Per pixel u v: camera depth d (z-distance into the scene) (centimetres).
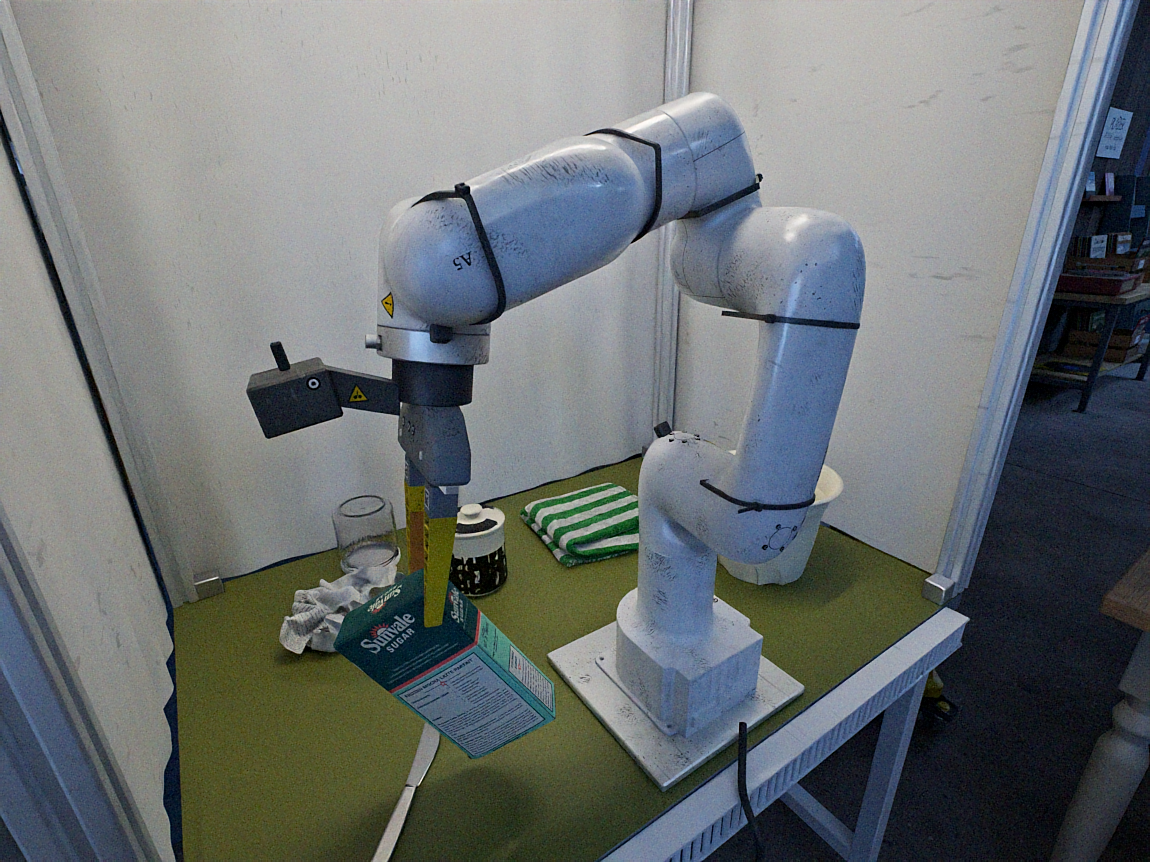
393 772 54.8
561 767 55.1
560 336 103.7
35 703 21.6
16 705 21.8
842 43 77.4
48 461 44.2
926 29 68.8
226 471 79.9
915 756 143.4
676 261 48.9
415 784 53.2
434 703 47.4
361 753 56.8
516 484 108.5
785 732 58.8
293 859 47.5
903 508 84.6
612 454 120.1
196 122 67.0
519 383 102.0
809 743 57.5
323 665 67.9
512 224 32.7
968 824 127.5
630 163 35.7
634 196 35.7
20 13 57.1
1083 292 362.1
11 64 55.1
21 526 34.4
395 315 37.1
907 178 74.2
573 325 104.6
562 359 105.4
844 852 103.0
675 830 49.6
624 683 62.2
